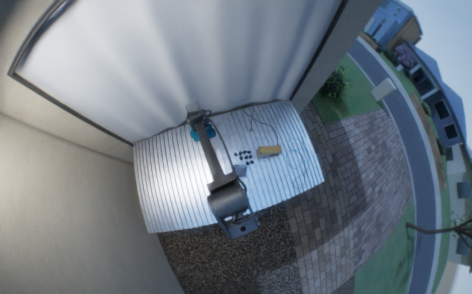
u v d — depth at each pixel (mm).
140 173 870
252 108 984
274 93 907
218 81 664
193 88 655
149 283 771
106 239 631
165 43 337
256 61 586
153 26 250
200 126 483
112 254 604
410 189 1307
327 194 1518
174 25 287
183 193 840
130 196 1217
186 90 635
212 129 917
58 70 146
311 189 1551
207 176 861
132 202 1214
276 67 632
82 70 228
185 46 398
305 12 273
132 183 1338
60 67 145
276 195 820
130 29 225
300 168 861
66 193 418
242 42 442
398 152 1618
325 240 1334
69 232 330
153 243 1245
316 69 754
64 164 452
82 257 330
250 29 379
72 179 506
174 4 210
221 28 351
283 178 847
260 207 804
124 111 572
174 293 980
